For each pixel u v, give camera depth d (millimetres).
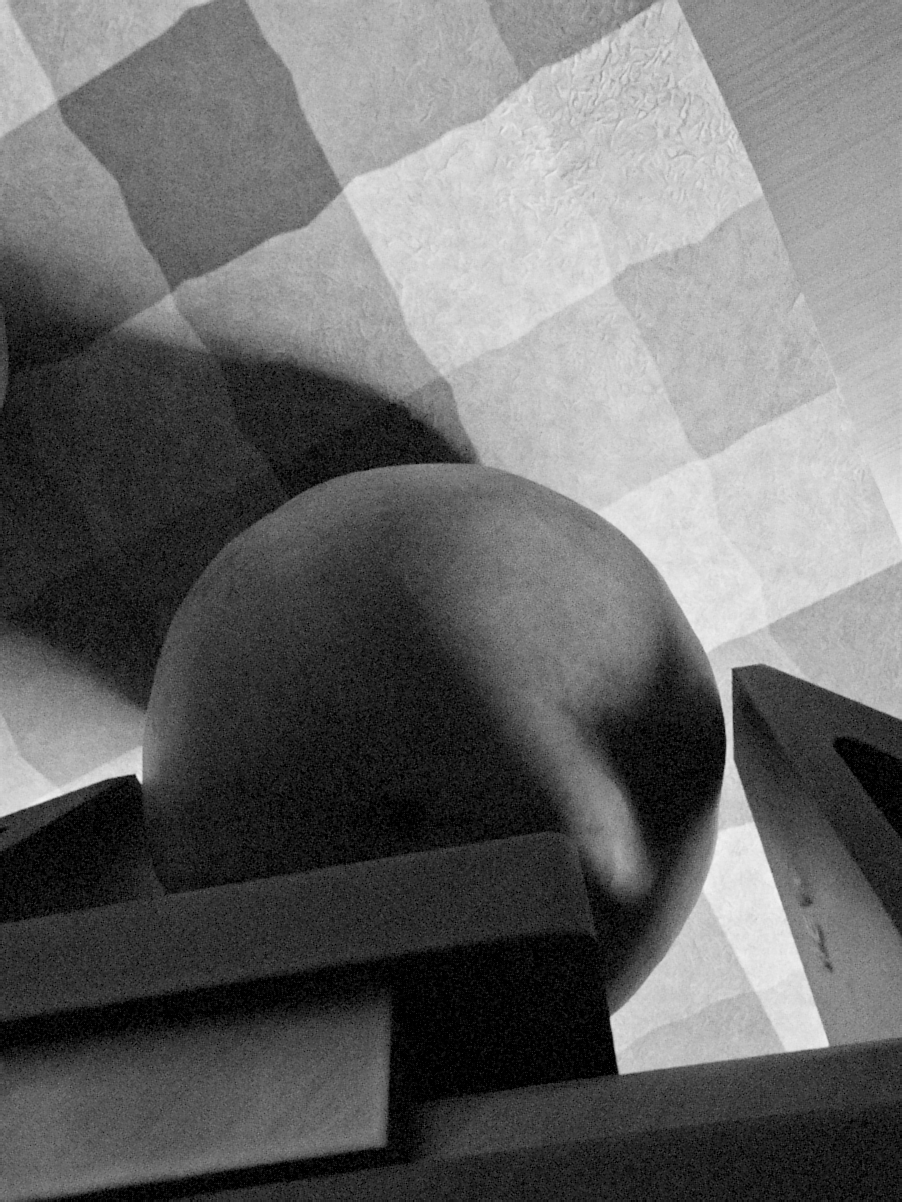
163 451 135
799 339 130
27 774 147
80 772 147
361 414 135
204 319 133
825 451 135
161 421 134
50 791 148
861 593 140
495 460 136
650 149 124
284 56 124
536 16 124
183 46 124
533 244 129
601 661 84
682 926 96
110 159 128
